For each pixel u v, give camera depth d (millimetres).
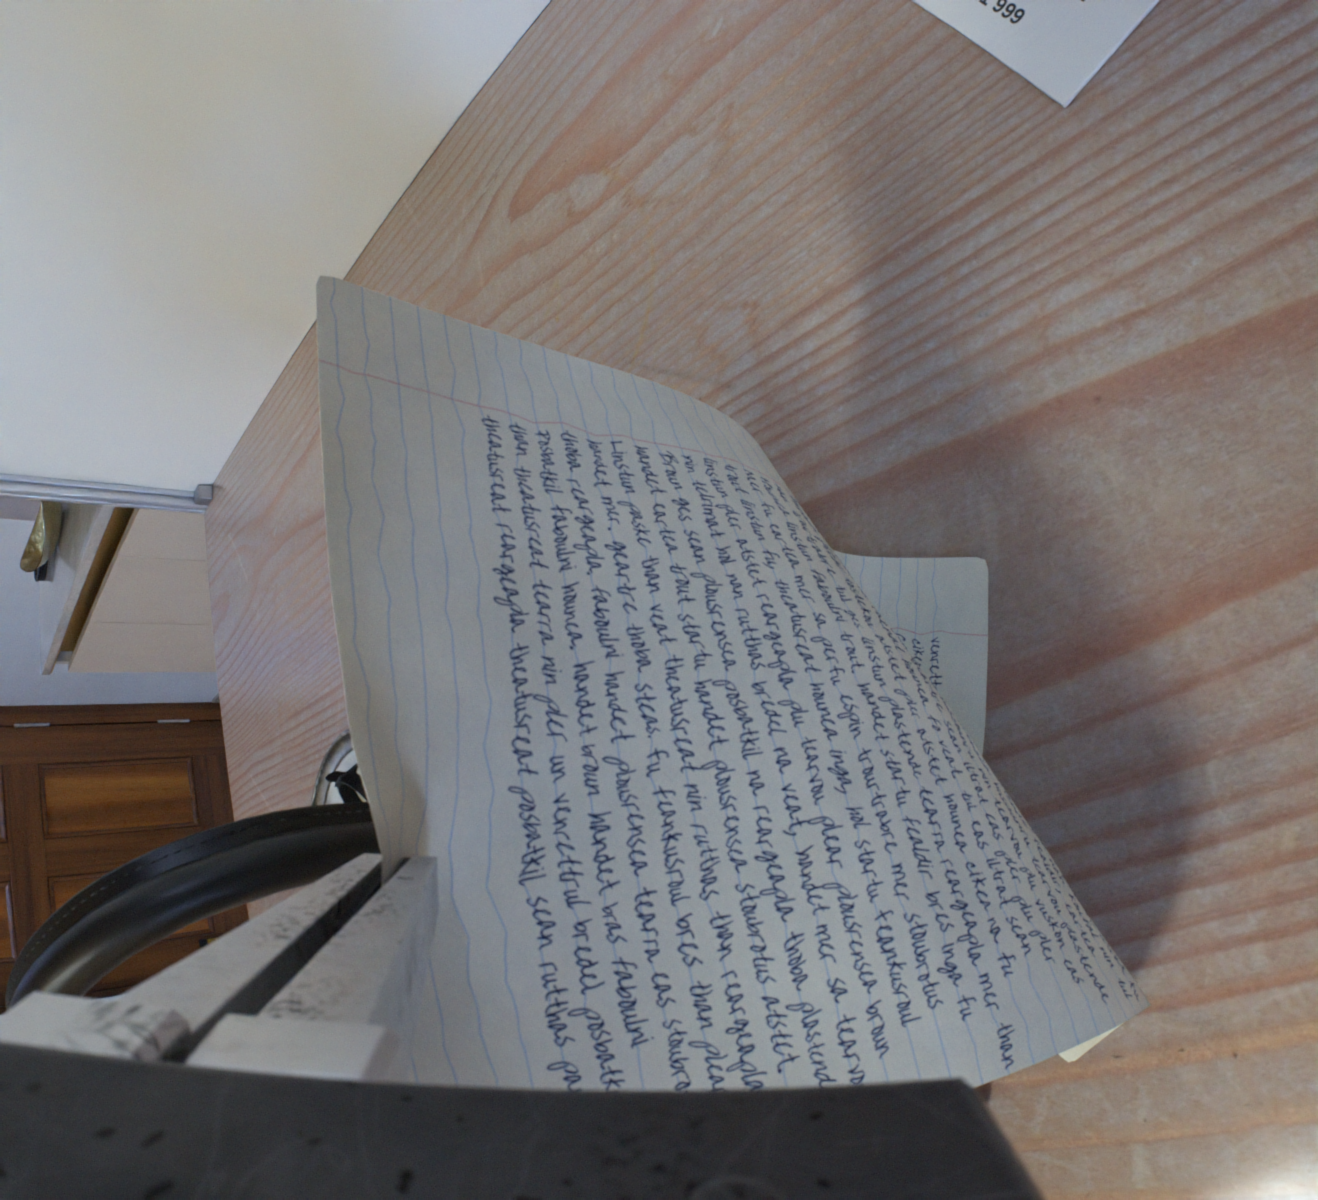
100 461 893
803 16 391
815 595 243
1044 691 308
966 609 330
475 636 187
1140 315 284
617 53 491
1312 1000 237
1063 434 305
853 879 203
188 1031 79
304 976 99
